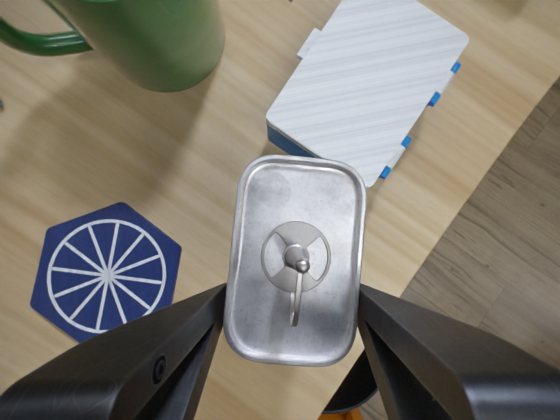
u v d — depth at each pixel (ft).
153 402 0.339
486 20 0.811
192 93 0.780
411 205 0.787
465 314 3.753
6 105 0.765
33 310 0.749
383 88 0.648
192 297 0.396
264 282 0.429
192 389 0.348
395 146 0.644
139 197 0.766
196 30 0.616
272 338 0.426
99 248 0.745
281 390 0.759
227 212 0.771
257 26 0.792
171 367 0.295
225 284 0.453
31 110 0.766
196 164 0.774
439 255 3.771
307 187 0.436
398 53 0.652
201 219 0.769
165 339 0.286
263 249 0.428
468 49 0.807
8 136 0.762
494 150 0.799
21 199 0.758
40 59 0.772
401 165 0.790
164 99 0.777
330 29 0.649
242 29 0.790
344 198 0.437
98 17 0.498
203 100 0.780
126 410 0.230
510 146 3.850
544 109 3.879
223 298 0.443
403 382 0.352
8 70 0.769
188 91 0.780
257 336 0.426
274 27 0.793
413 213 0.786
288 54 0.792
